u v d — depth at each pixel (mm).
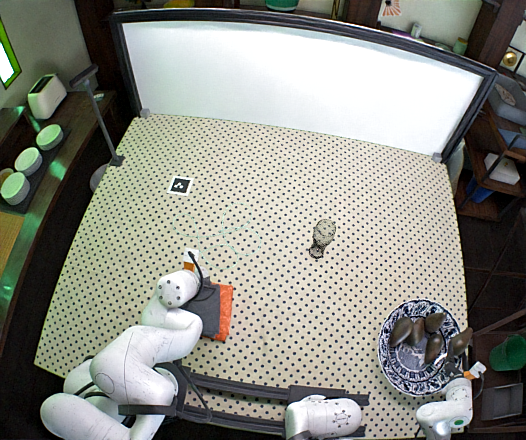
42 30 1641
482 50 1784
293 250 1226
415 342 986
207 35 1169
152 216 1272
